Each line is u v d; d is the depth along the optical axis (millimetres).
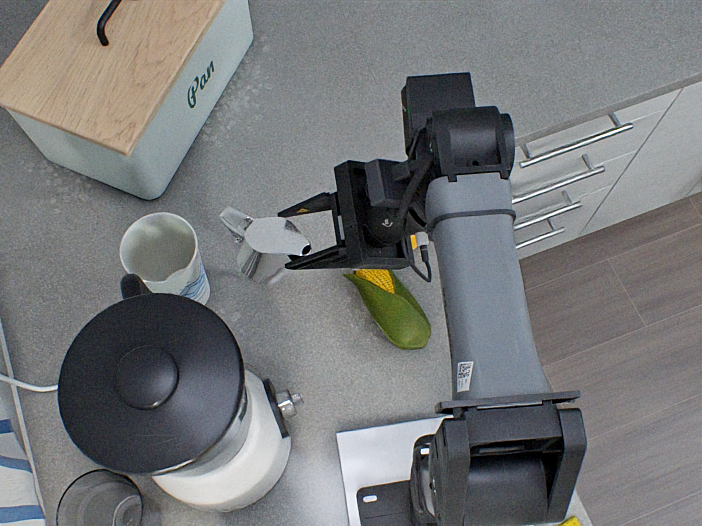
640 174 1573
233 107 1107
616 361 1875
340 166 687
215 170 1069
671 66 1123
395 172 591
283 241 741
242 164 1072
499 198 524
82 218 1044
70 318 991
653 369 1866
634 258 1976
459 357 487
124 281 651
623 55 1131
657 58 1128
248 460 781
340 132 1089
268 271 780
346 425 934
